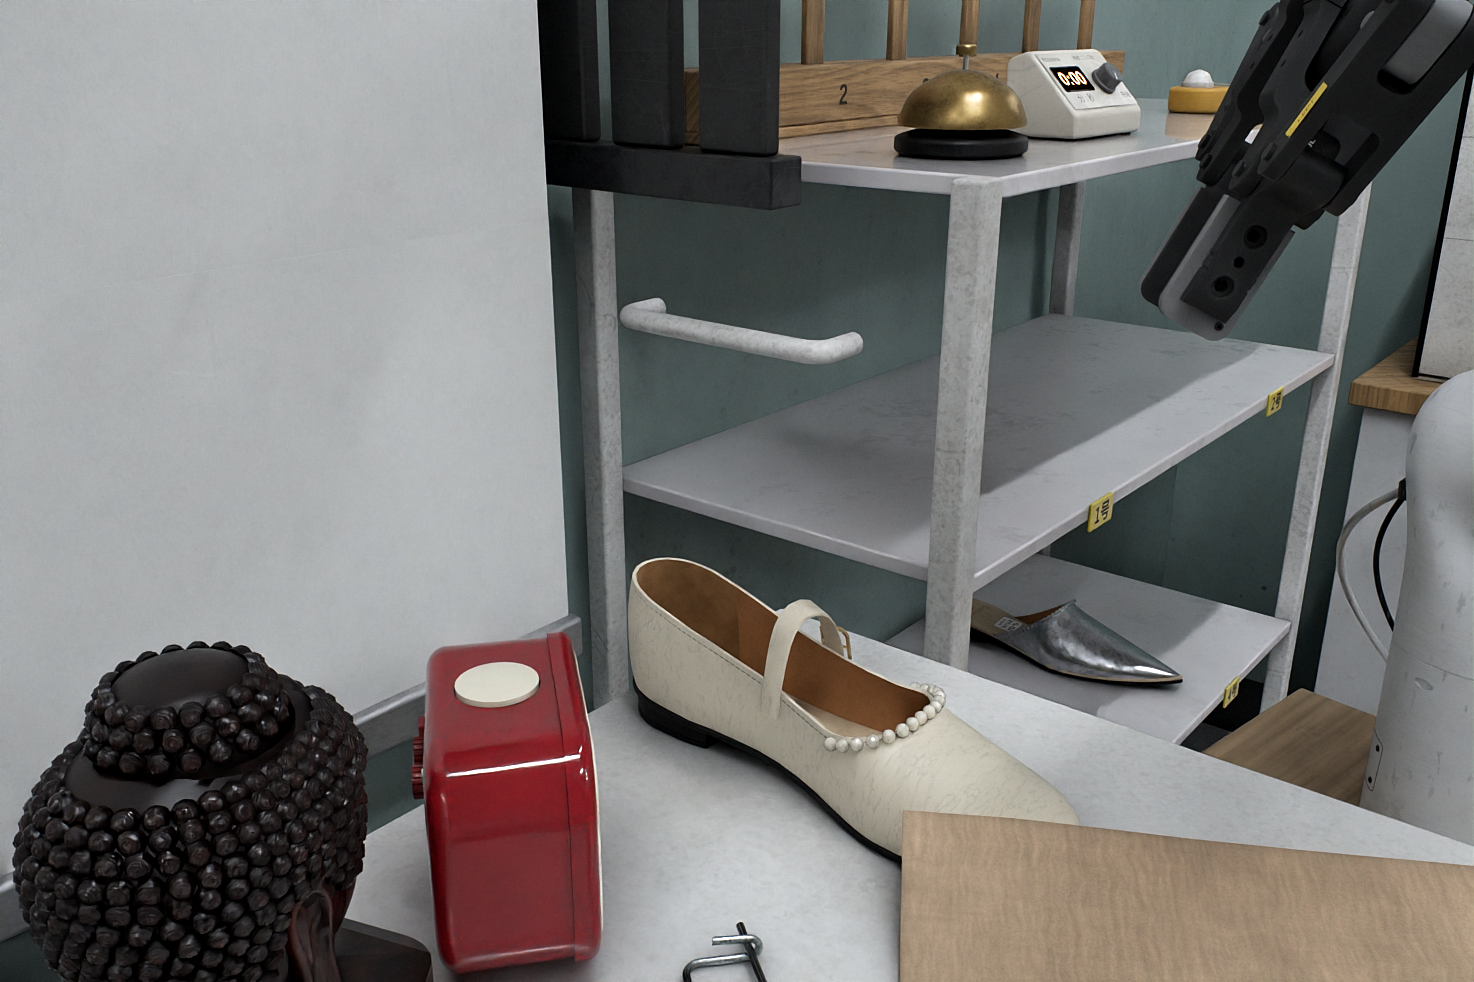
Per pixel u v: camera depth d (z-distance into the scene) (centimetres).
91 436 62.0
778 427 110.0
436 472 78.6
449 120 73.8
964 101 79.6
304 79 66.4
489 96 75.6
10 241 57.2
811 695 65.2
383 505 76.1
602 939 50.6
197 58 61.9
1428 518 71.4
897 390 120.9
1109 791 60.3
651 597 67.5
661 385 105.8
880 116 103.9
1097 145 89.2
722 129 75.7
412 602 79.5
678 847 56.1
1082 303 165.0
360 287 71.6
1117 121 95.1
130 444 63.5
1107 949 48.6
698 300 107.0
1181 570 210.3
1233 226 37.0
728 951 50.0
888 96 103.8
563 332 96.0
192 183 63.0
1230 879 50.8
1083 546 183.5
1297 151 34.4
